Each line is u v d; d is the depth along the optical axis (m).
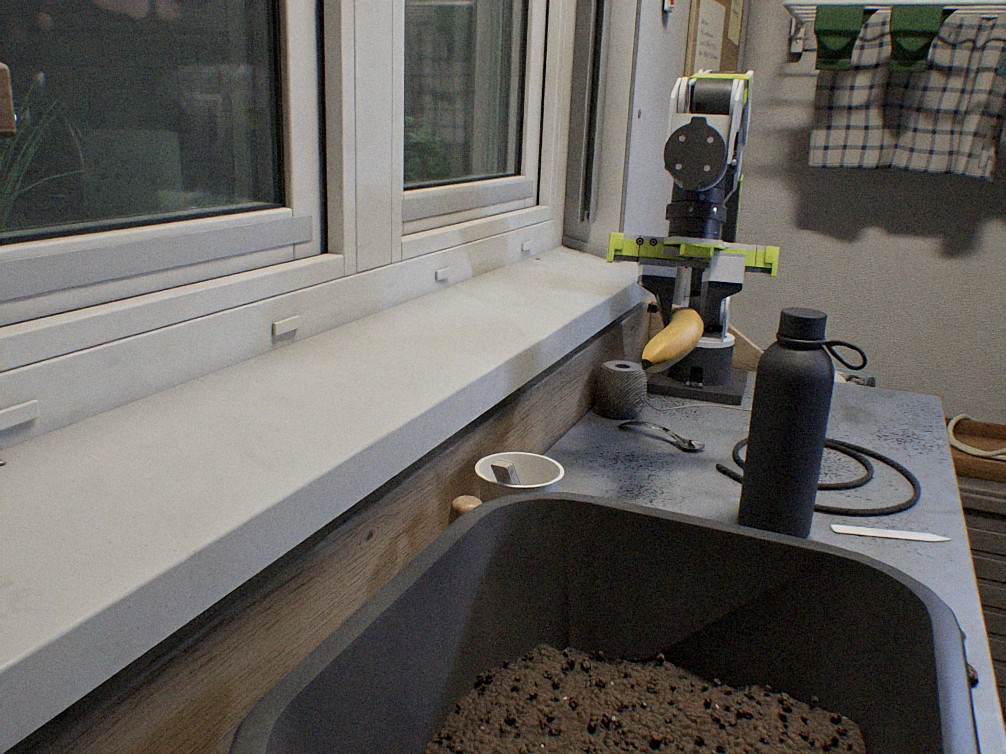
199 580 0.493
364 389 0.736
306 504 0.582
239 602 0.553
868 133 2.016
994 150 1.944
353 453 0.631
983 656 0.703
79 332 0.575
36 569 0.442
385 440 0.671
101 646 0.431
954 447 2.051
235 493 0.547
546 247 1.384
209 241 0.708
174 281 0.681
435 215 1.070
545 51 1.314
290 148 0.792
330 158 0.832
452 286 1.081
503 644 0.614
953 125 1.967
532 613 0.627
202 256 0.704
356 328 0.868
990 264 2.166
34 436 0.555
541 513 0.624
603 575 0.622
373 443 0.654
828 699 0.564
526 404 0.993
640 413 1.241
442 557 0.539
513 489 0.803
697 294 1.297
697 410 1.265
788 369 0.827
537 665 0.605
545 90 1.329
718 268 0.957
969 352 2.235
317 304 0.823
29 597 0.423
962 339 2.233
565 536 0.627
